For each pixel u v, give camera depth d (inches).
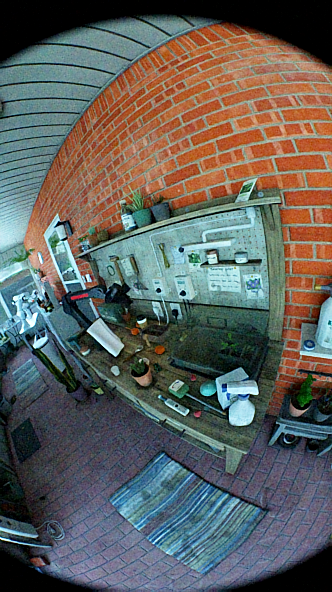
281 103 7.90
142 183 31.15
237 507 19.40
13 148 24.13
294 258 21.56
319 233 16.87
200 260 31.58
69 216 56.10
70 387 63.81
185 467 35.53
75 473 35.83
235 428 17.29
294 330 26.82
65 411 64.34
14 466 32.95
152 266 40.46
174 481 31.76
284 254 21.75
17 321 140.57
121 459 41.31
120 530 17.08
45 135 27.50
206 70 8.33
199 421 19.98
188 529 16.54
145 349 38.70
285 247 21.68
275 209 18.41
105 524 18.60
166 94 15.19
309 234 18.06
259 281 26.11
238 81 8.13
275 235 20.42
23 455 39.47
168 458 39.26
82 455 43.15
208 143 19.23
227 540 10.49
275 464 26.79
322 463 18.79
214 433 17.66
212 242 24.54
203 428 18.82
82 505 24.18
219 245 23.95
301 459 23.93
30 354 127.26
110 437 50.02
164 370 31.15
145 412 46.67
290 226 19.54
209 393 22.27
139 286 45.04
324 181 12.24
